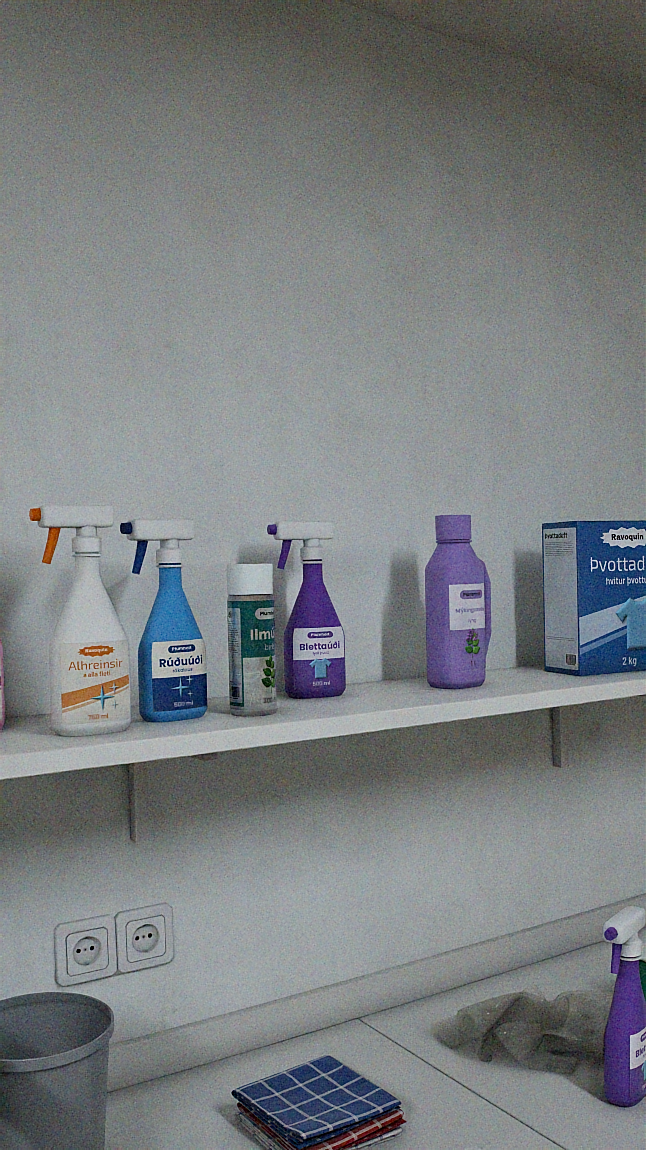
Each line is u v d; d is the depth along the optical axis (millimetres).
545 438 1825
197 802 1465
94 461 1384
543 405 1823
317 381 1571
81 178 1372
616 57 1789
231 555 1494
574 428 1864
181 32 1448
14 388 1326
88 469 1379
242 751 1504
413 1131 1264
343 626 1597
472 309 1735
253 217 1512
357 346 1611
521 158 1796
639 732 1958
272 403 1530
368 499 1622
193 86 1459
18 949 1328
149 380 1426
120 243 1402
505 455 1775
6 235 1319
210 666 1476
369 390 1623
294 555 1550
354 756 1609
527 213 1803
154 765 1430
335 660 1449
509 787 1781
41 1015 1248
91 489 1382
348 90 1601
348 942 1603
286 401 1542
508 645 1779
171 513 1444
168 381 1441
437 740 1696
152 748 1140
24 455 1333
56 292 1355
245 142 1504
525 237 1801
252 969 1513
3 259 1317
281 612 1538
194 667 1274
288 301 1544
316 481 1571
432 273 1690
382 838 1637
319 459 1574
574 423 1864
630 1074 1295
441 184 1700
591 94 1892
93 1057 1131
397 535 1652
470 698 1401
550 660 1686
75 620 1162
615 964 1293
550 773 1833
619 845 1930
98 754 1106
